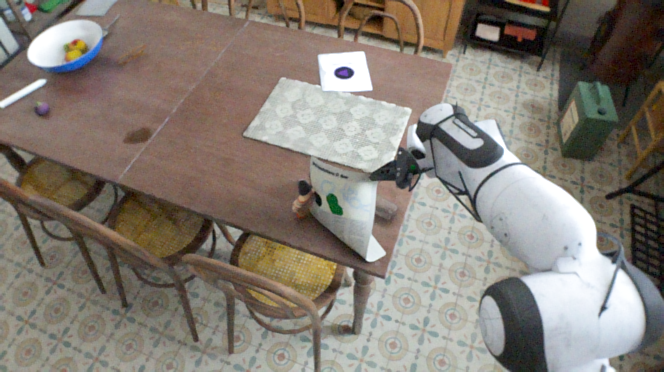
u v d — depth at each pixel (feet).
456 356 5.577
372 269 3.659
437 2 8.151
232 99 4.922
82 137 4.626
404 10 8.544
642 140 7.750
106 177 4.290
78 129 4.700
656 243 6.470
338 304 6.037
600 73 7.956
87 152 4.494
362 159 4.349
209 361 5.591
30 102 4.994
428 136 2.573
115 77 5.213
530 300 1.506
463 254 6.455
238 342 5.739
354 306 4.954
